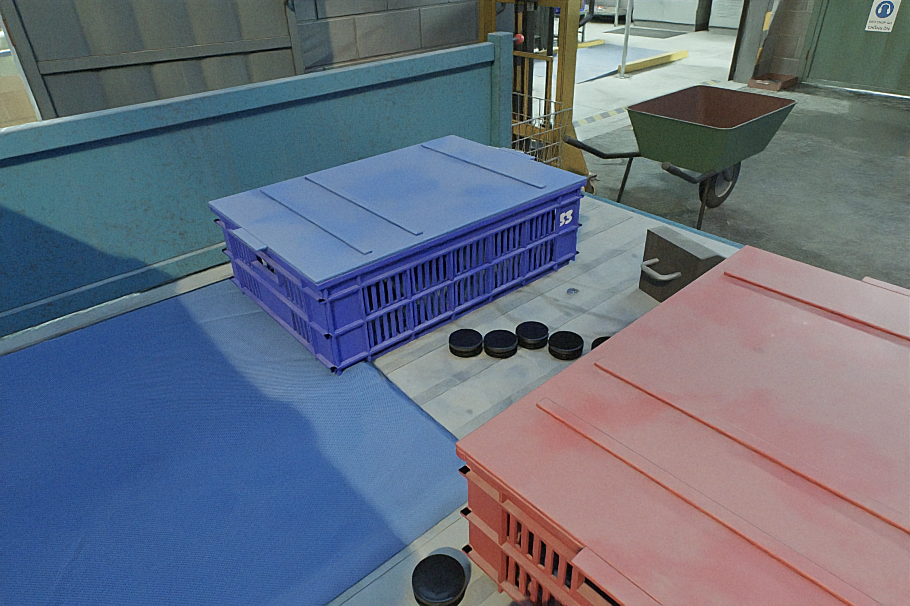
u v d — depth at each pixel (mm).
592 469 559
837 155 3998
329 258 934
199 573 696
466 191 1153
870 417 605
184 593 675
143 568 705
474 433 604
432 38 3269
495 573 655
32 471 831
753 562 474
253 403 930
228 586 681
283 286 1024
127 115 1115
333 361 971
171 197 1239
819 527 499
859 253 2843
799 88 5559
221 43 2409
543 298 1189
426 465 823
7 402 936
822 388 644
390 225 1031
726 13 8014
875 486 533
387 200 1127
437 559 678
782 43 5732
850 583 456
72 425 896
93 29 2207
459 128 1664
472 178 1212
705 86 3245
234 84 2514
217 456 847
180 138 1205
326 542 726
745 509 516
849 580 458
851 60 5369
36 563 714
